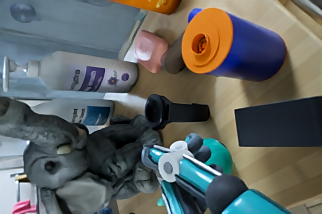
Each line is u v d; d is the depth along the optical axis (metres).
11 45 1.511
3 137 0.843
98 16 1.564
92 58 0.428
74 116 0.525
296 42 0.228
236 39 0.184
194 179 0.079
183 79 0.366
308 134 0.143
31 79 1.673
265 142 0.165
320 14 0.750
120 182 0.389
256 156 0.259
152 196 0.427
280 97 0.239
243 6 0.279
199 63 0.206
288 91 0.233
